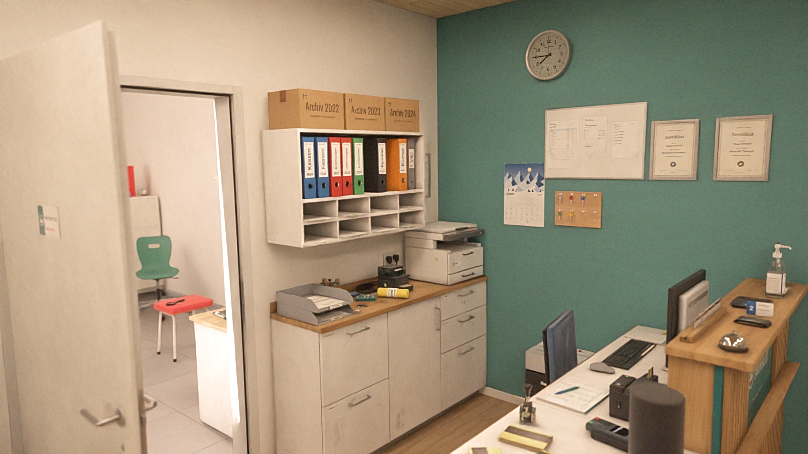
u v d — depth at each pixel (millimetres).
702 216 3056
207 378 3630
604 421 2046
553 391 2388
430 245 3750
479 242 4027
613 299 3425
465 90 3971
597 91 3357
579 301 3571
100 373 1640
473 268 3883
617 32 3248
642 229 3269
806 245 2773
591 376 2571
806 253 2776
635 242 3303
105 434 1661
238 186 2922
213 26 2769
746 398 2087
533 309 3795
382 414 3242
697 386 1893
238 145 2905
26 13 2192
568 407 2241
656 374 2588
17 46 2177
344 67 3432
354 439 3080
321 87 3306
